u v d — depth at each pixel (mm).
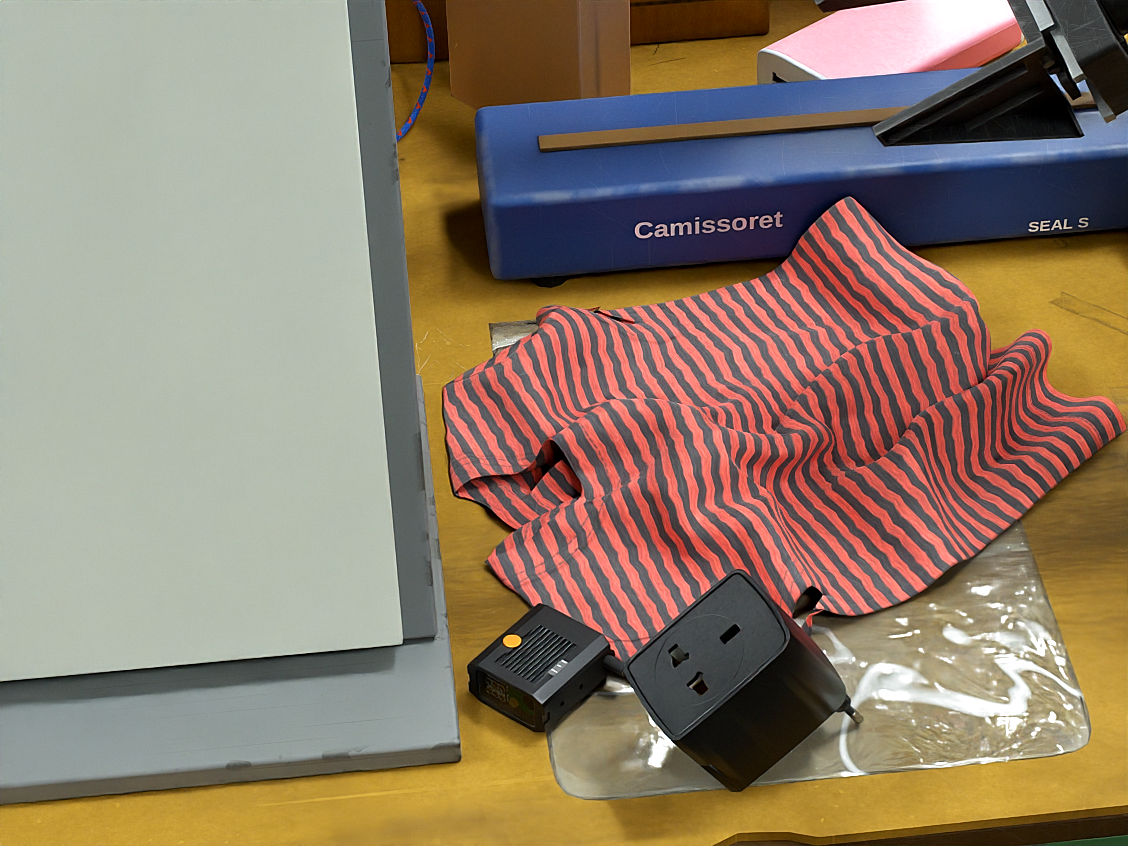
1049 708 1163
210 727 1152
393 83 1559
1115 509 1260
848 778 1136
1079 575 1227
